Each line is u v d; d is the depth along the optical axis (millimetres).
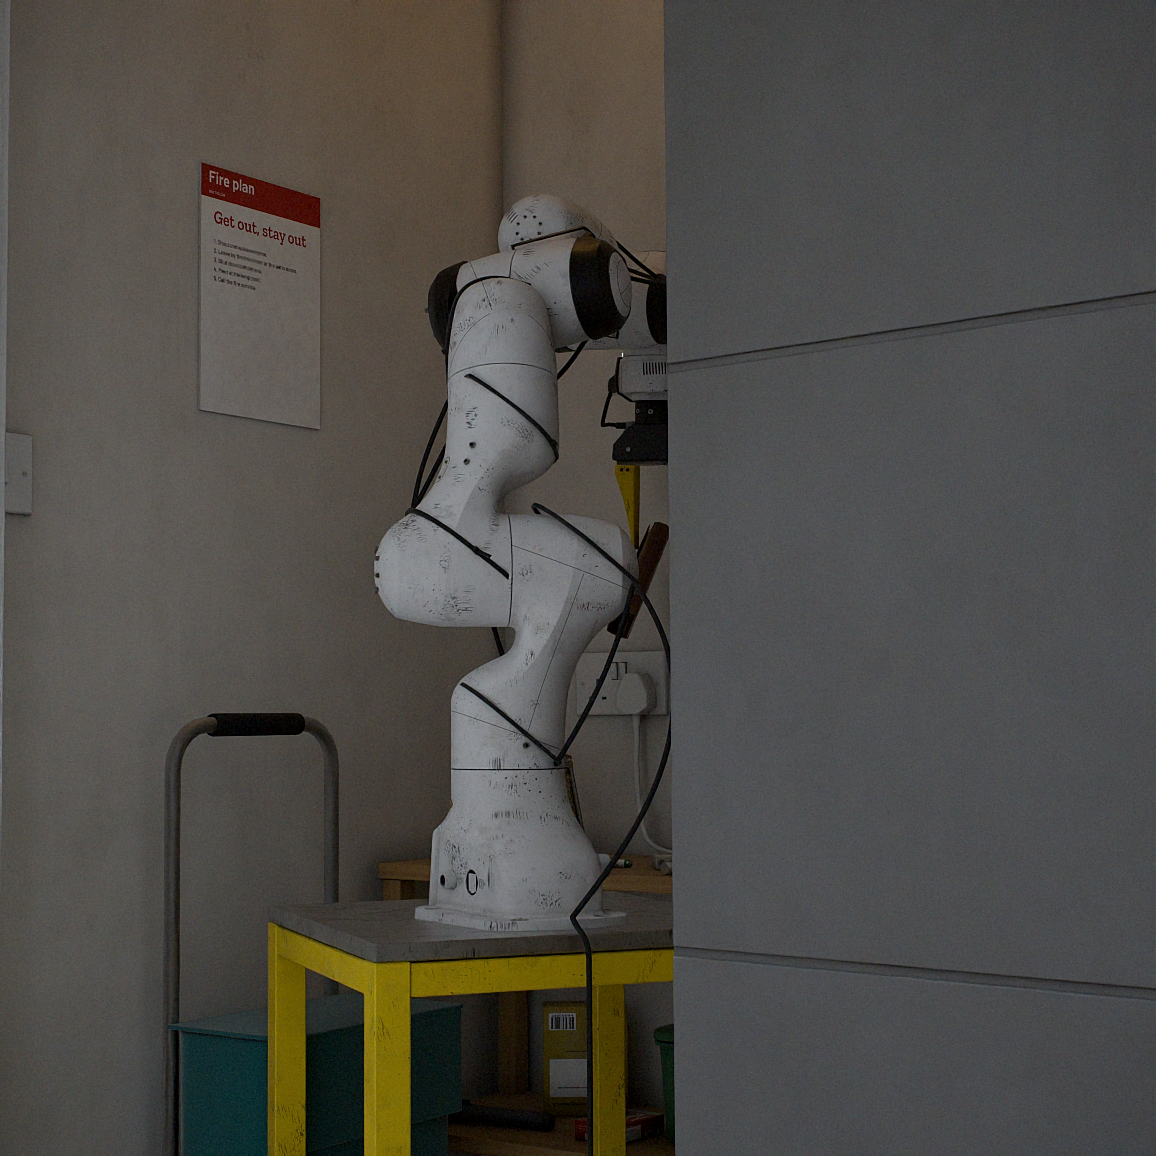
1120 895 1128
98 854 2232
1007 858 1174
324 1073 2109
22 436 2159
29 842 2154
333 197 2603
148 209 2335
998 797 1180
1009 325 1189
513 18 2913
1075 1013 1142
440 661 2744
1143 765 1122
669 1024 2681
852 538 1254
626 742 2742
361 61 2660
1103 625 1142
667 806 2699
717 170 1335
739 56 1328
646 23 2781
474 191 2852
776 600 1289
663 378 2540
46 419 2197
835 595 1260
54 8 2231
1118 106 1150
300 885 2497
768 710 1289
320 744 2409
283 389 2505
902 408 1234
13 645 2147
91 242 2261
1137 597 1129
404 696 2678
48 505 2194
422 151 2759
